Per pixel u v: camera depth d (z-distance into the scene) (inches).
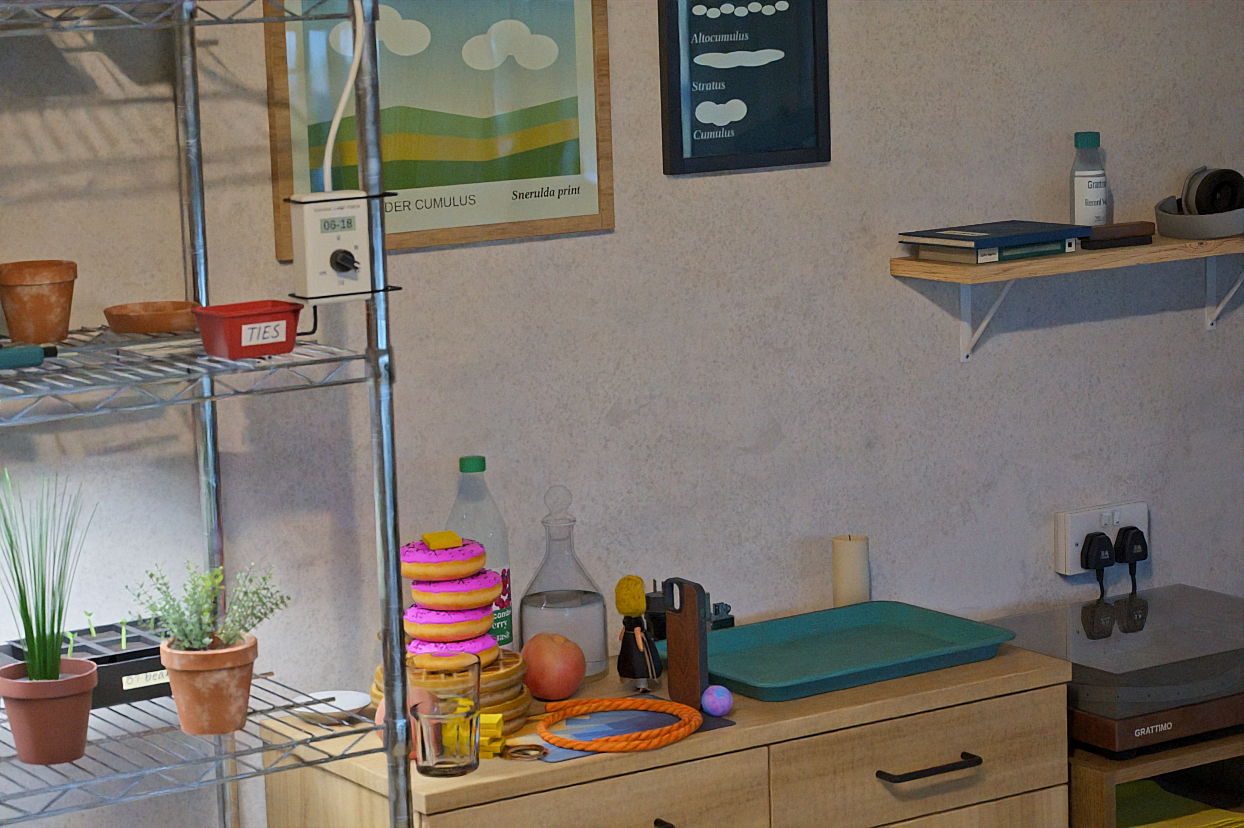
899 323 162.23
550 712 142.84
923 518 164.56
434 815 130.78
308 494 144.46
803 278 158.54
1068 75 166.58
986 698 146.94
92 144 136.71
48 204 135.90
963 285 164.07
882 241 161.02
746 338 157.02
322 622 145.62
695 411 155.82
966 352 164.55
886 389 162.25
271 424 143.01
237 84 140.17
